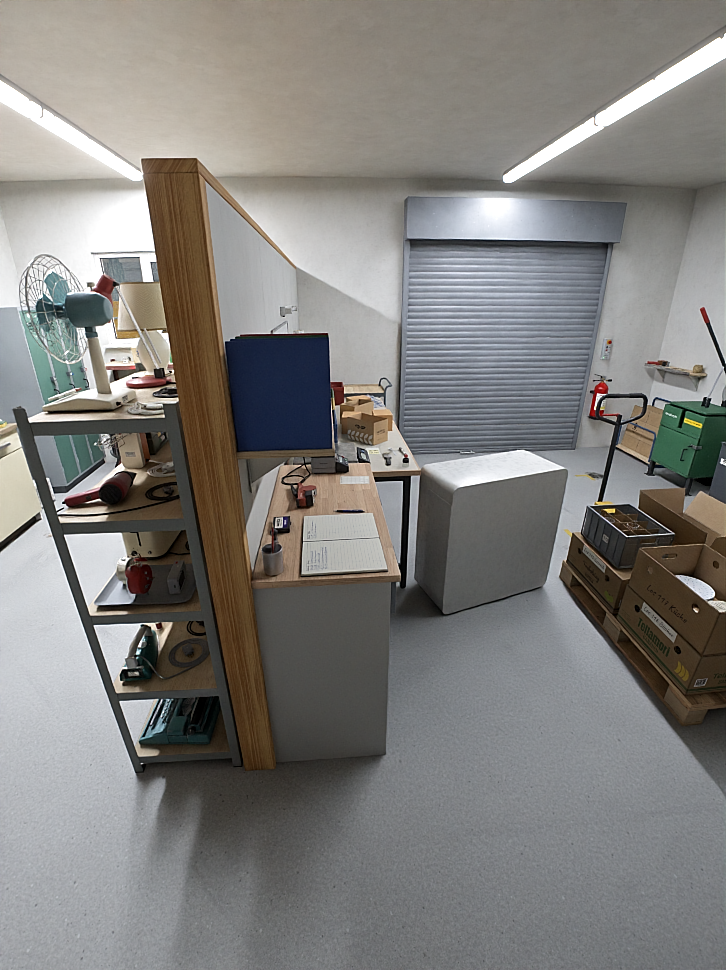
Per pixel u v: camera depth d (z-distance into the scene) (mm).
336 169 4021
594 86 2354
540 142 3276
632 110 2651
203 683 1657
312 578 1475
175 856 1514
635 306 4999
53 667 2318
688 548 2262
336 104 2626
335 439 2919
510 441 5483
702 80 2229
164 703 1982
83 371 4724
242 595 1449
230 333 1293
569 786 1733
